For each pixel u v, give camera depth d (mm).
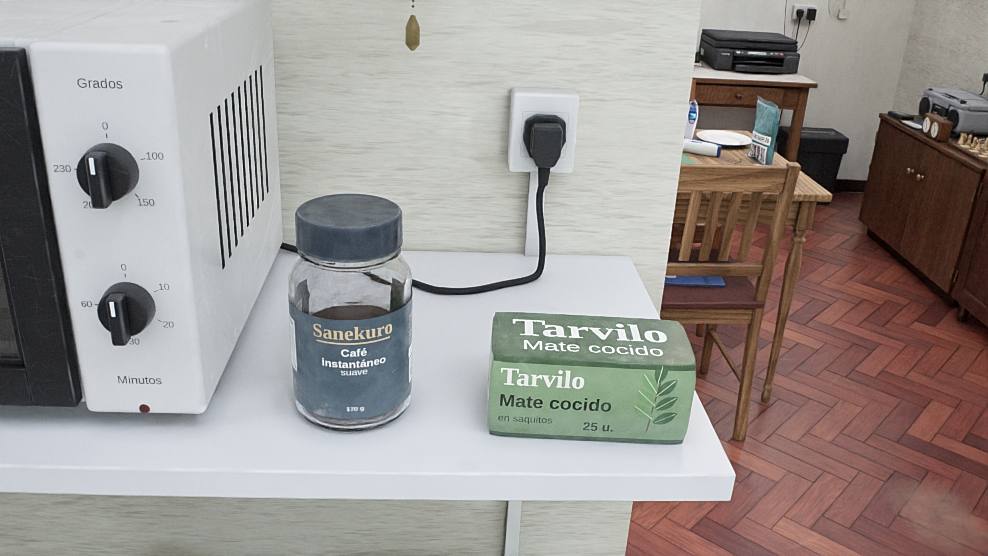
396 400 575
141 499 975
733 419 2748
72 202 489
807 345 3234
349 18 771
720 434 2668
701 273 2426
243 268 652
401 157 827
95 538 995
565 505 1008
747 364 2560
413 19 733
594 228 867
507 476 541
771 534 2250
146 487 531
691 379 555
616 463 555
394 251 541
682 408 564
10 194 483
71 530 989
